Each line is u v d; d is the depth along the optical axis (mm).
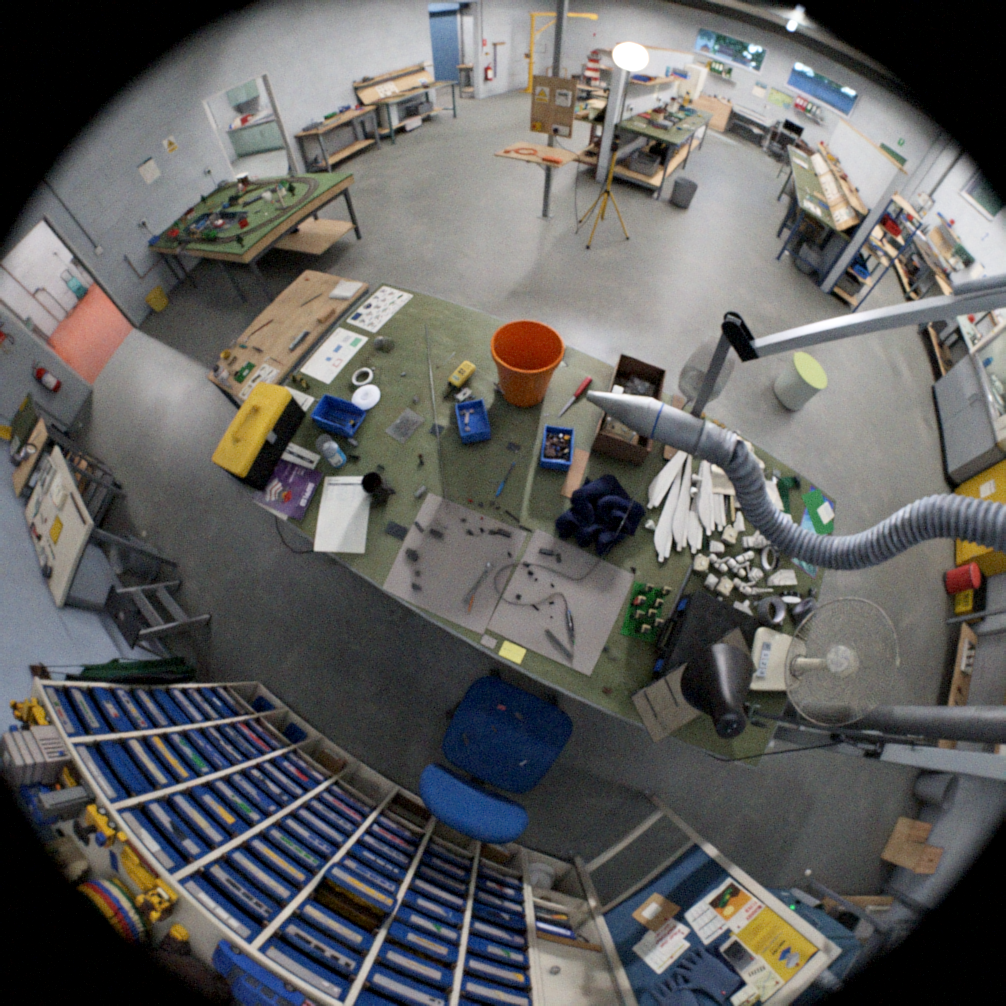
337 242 3197
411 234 3189
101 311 3285
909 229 3272
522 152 2416
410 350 1686
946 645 1942
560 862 1571
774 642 1256
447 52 5088
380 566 1376
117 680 830
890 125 2879
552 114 2139
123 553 1896
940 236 2920
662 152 3509
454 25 4238
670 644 1245
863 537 755
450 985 490
